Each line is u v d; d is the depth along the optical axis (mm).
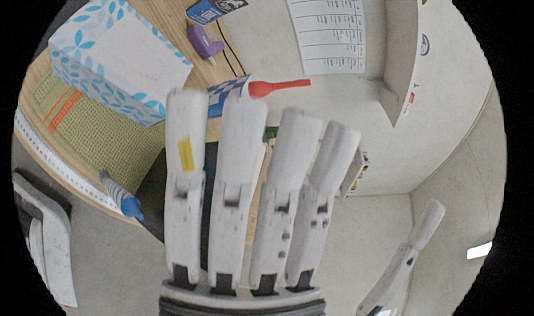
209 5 202
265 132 728
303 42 403
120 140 153
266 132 727
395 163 815
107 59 67
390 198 1269
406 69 220
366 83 456
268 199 53
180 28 221
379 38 267
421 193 893
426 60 195
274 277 51
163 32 183
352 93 526
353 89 507
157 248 854
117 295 315
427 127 439
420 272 443
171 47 147
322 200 58
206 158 166
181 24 218
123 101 118
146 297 545
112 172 139
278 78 575
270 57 495
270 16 341
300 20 329
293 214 53
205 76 340
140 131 188
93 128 104
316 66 476
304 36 381
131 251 620
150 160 210
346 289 906
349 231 1305
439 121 351
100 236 422
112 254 460
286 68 524
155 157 221
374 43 295
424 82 278
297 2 270
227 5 219
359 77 445
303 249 53
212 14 245
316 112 686
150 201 150
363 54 354
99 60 57
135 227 716
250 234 601
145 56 115
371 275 874
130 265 563
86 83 63
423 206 809
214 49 316
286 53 464
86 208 375
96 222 424
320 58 440
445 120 312
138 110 144
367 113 582
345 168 50
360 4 190
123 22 60
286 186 51
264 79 595
